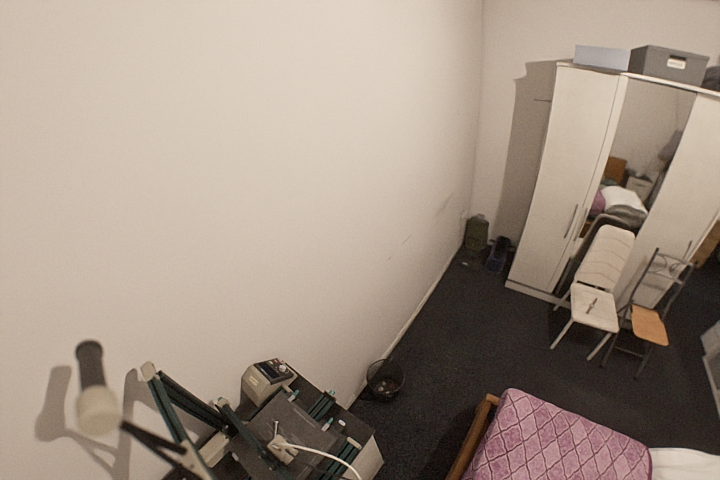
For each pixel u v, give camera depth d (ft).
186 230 1.592
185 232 1.589
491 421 3.728
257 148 1.893
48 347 0.874
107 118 0.960
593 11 3.760
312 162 2.440
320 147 2.462
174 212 1.483
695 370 3.764
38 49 0.557
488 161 7.853
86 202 0.988
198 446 1.929
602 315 4.534
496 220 8.805
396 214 4.286
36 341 0.813
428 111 4.203
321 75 2.149
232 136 1.680
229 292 2.045
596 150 4.262
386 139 3.386
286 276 2.595
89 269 1.068
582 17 3.998
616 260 4.673
